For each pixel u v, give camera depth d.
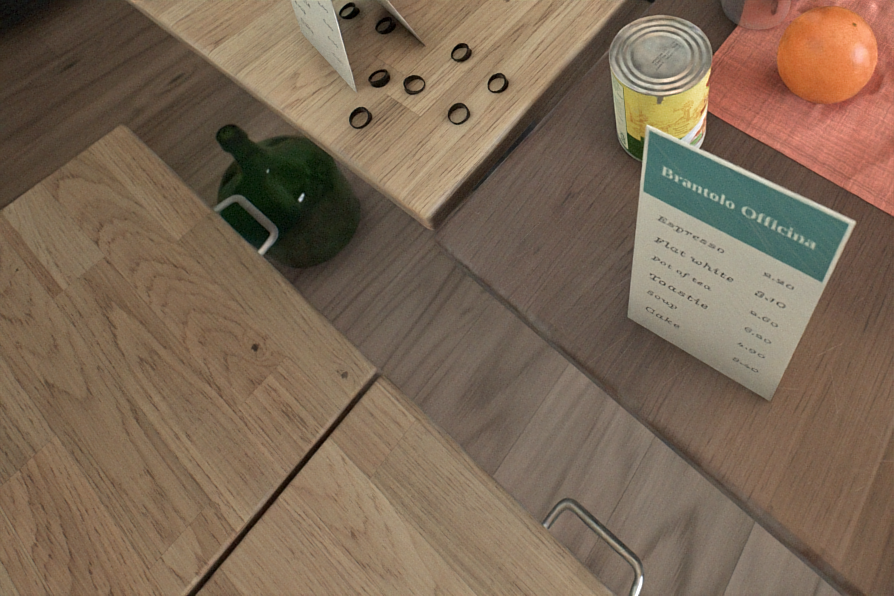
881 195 0.496
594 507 0.959
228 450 0.644
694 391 0.412
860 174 0.508
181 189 0.838
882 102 0.553
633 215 0.492
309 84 0.584
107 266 0.773
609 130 0.543
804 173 0.511
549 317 0.444
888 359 0.421
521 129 0.569
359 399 0.686
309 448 0.645
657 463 0.993
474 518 0.603
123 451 0.646
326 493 0.618
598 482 0.980
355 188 1.319
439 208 0.506
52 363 0.703
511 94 0.570
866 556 0.356
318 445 0.655
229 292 0.748
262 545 0.594
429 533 0.596
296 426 0.656
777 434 0.395
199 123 1.436
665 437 0.399
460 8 0.642
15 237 0.801
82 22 1.652
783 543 0.373
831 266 0.305
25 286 0.760
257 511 0.614
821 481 0.379
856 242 0.473
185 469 0.635
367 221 1.270
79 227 0.807
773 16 0.589
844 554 0.357
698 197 0.328
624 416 1.036
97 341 0.716
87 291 0.754
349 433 0.651
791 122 0.542
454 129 0.548
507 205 0.500
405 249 1.230
